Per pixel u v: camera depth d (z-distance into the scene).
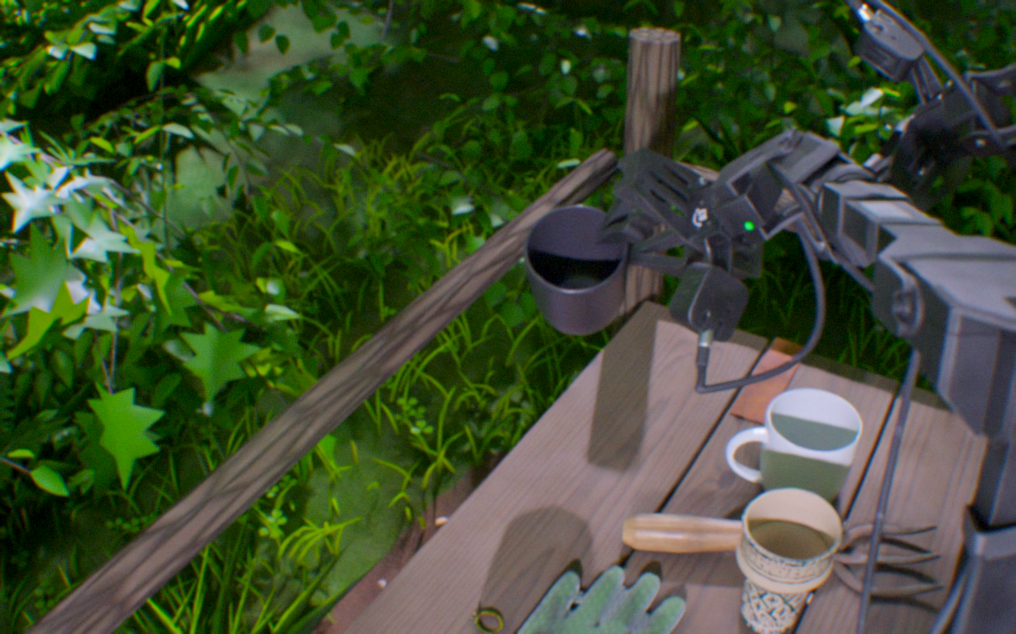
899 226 0.484
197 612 1.455
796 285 2.406
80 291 1.441
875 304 0.423
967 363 0.351
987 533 0.352
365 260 2.619
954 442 0.918
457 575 0.805
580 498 0.879
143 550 0.647
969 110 0.605
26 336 1.368
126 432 1.388
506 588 0.792
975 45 2.347
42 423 1.692
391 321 0.875
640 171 0.719
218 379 1.655
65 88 3.156
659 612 0.746
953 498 0.852
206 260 1.954
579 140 2.286
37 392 1.927
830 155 0.610
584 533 0.843
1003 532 0.352
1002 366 0.344
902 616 0.740
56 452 1.926
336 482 2.017
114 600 0.616
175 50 3.335
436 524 1.918
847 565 0.794
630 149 1.094
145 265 1.590
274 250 2.650
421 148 3.246
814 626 0.741
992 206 2.098
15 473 1.891
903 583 0.771
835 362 1.038
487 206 2.256
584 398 0.999
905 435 0.932
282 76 3.102
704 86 2.816
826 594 0.769
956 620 0.347
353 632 0.754
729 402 0.992
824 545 0.717
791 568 0.667
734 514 0.854
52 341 1.437
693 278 0.692
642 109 1.053
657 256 0.816
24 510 1.836
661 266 0.808
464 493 1.995
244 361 1.773
